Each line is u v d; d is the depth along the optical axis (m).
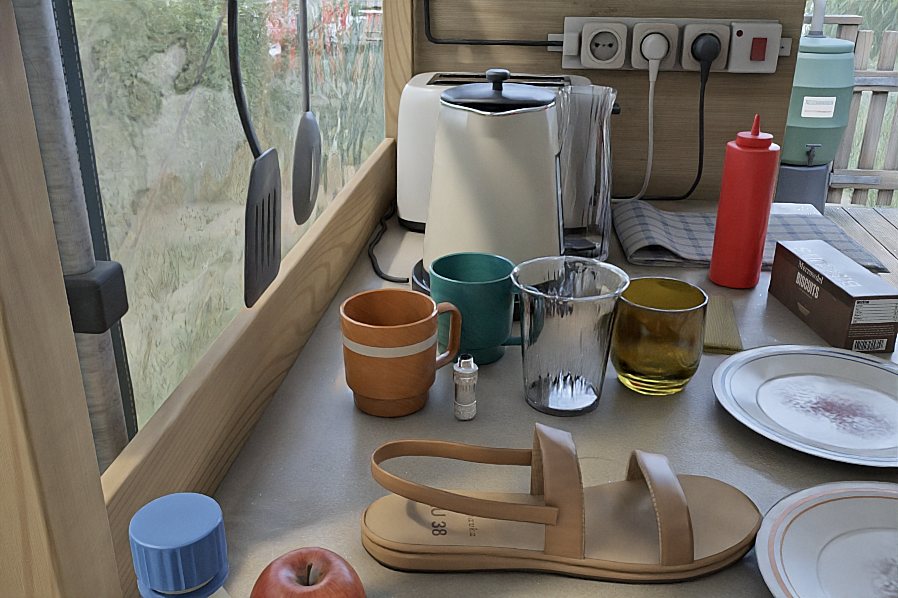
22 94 0.315
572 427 0.688
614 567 0.517
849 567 0.530
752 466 0.639
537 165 0.845
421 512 0.553
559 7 1.212
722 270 0.961
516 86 0.873
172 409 0.535
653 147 1.274
